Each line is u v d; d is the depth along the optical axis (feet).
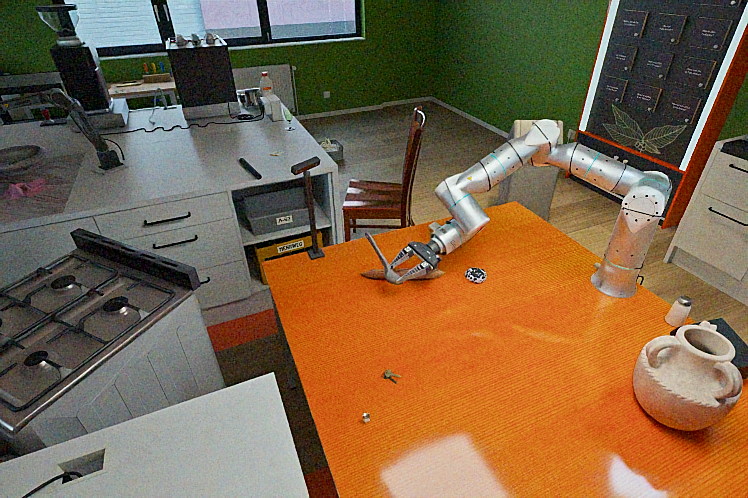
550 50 14.088
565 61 13.639
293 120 9.811
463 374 4.176
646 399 3.625
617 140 11.976
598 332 4.627
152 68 16.048
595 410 3.829
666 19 9.992
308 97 18.980
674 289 9.200
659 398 3.486
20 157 7.668
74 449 3.210
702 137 9.849
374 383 4.098
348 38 18.658
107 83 15.542
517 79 15.803
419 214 12.025
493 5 16.058
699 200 8.963
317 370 4.235
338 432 3.676
